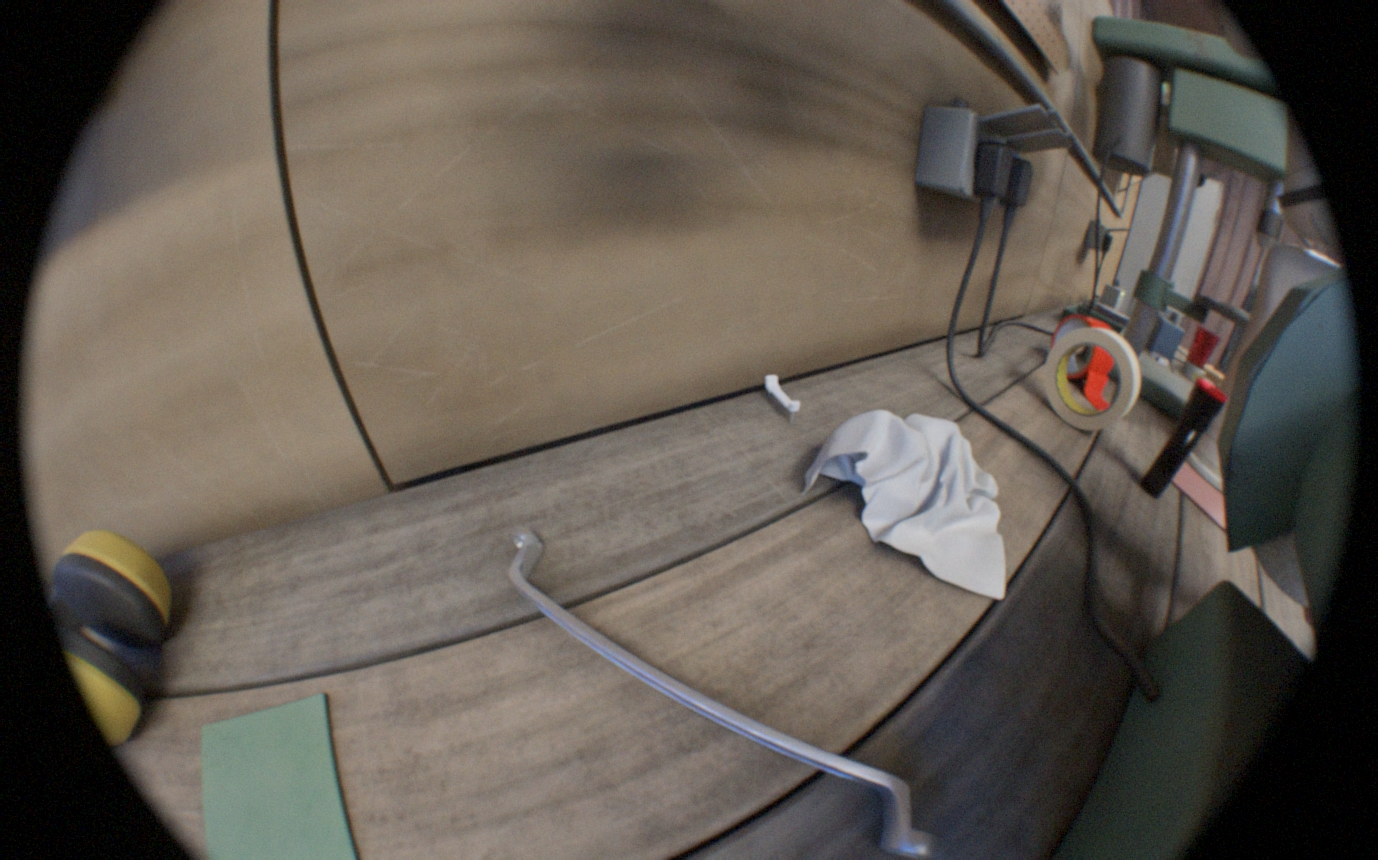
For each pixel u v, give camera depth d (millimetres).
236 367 140
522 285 218
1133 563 174
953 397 364
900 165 308
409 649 146
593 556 205
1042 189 488
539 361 248
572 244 220
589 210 214
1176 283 1180
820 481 260
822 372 488
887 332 429
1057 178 506
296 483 190
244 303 131
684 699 132
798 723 133
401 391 208
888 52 235
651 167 217
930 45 246
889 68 245
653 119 200
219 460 150
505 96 157
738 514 235
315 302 163
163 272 91
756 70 207
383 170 145
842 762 106
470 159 166
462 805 93
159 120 54
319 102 108
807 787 111
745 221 268
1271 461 74
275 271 135
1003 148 250
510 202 189
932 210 363
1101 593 162
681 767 118
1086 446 297
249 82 79
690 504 240
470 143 162
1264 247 181
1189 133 222
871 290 376
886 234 346
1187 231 1027
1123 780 59
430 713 122
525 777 108
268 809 55
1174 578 157
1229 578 132
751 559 208
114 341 79
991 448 294
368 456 214
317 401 180
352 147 130
